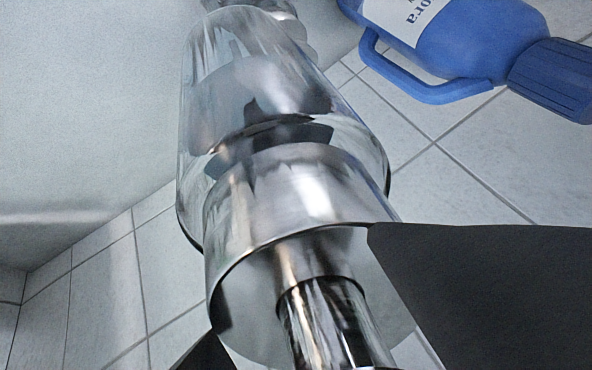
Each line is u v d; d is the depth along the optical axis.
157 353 0.365
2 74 0.372
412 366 0.261
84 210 0.517
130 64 0.416
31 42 0.366
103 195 0.512
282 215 0.065
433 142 0.362
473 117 0.354
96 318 0.436
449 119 0.367
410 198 0.336
